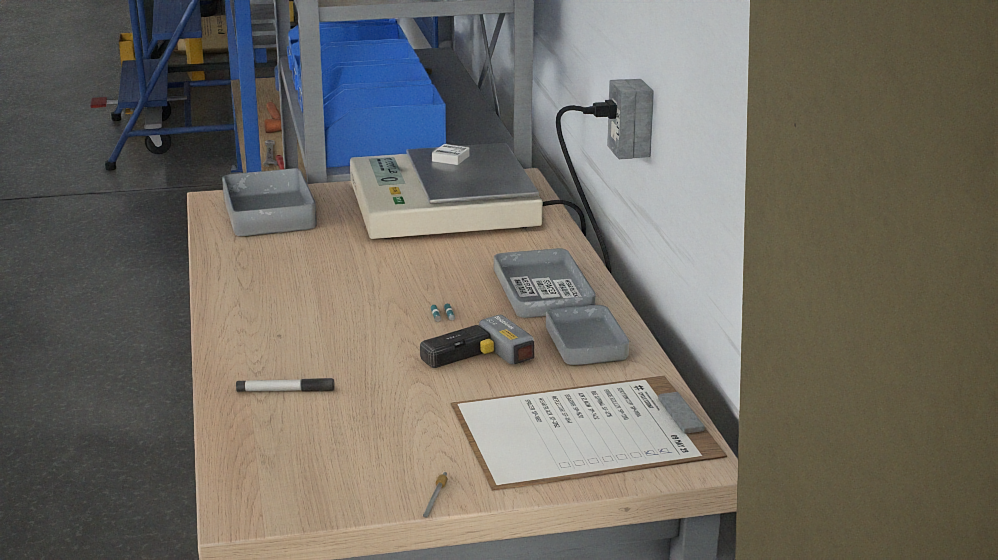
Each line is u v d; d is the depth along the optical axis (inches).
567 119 112.73
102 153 218.11
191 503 130.43
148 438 140.94
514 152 114.11
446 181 102.58
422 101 118.48
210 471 72.35
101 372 153.49
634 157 91.78
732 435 81.18
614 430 75.90
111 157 210.80
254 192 107.34
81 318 165.58
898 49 11.79
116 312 167.06
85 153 218.11
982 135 10.64
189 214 104.32
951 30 10.89
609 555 75.77
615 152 92.20
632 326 87.59
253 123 148.80
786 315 15.13
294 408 78.26
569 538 72.83
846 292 13.50
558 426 76.28
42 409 146.13
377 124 112.84
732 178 77.79
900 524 12.98
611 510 70.46
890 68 11.98
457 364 83.00
